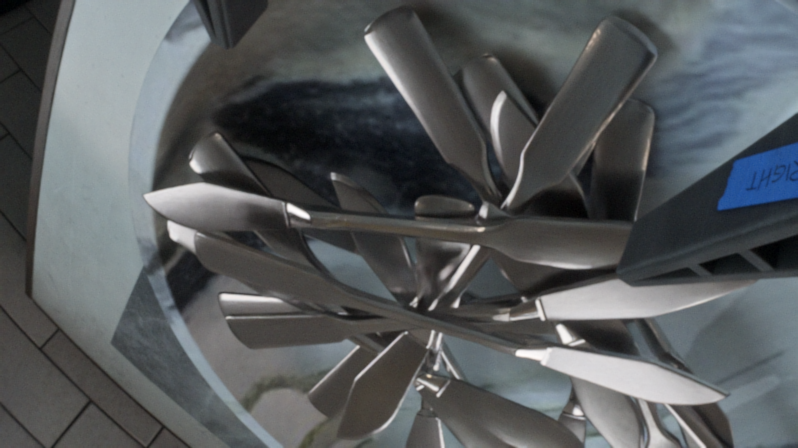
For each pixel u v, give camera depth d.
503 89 0.146
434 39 0.155
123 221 0.307
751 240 0.067
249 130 0.196
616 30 0.126
